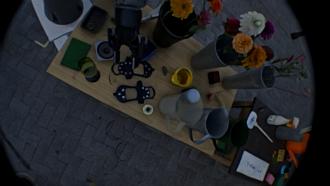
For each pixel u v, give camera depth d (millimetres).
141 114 773
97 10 718
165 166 1577
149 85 796
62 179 1243
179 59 864
